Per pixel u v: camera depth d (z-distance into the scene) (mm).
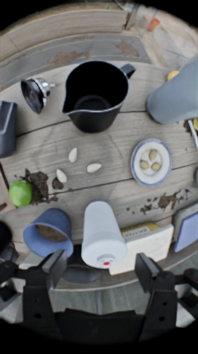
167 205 287
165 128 239
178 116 153
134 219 285
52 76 187
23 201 195
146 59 819
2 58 562
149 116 221
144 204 277
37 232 221
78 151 234
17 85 179
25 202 199
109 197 263
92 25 536
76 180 247
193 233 239
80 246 274
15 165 225
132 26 635
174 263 250
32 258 218
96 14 357
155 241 220
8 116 148
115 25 545
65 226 202
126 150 243
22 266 209
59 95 202
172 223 295
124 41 734
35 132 215
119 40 727
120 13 334
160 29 625
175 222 277
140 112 226
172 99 131
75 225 272
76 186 250
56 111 210
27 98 182
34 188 240
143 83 209
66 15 312
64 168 239
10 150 172
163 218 301
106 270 298
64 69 186
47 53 707
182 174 271
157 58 815
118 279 256
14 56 628
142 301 230
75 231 277
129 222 286
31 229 202
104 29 619
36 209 253
